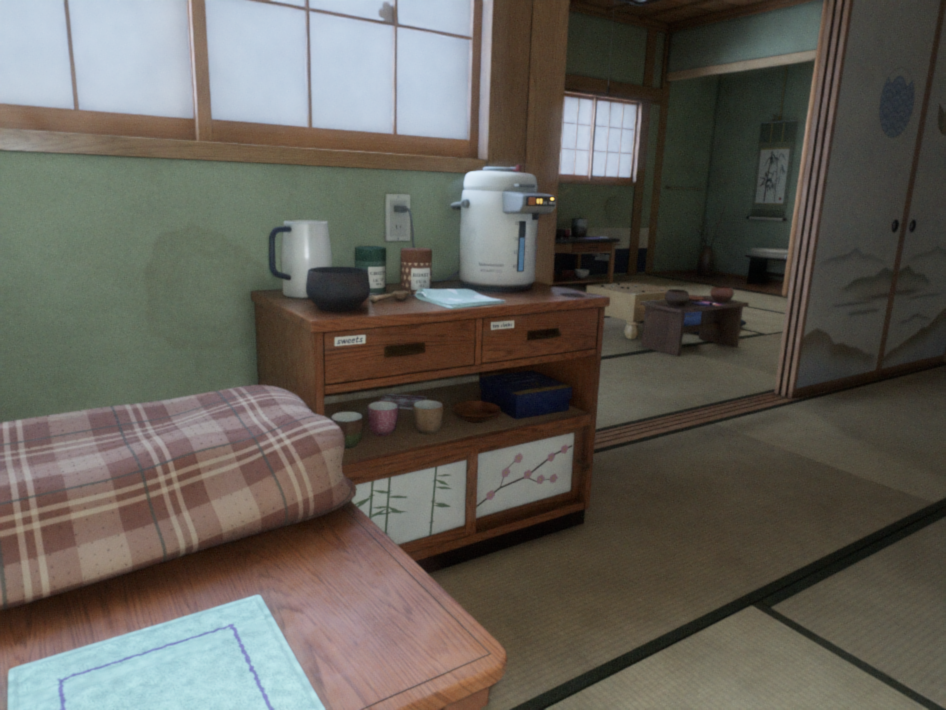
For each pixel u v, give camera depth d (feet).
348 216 5.698
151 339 5.045
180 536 2.824
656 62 23.854
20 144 4.340
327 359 4.401
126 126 4.865
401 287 5.413
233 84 5.144
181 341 5.167
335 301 4.512
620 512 6.429
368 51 5.667
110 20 4.723
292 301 4.939
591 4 21.623
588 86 22.281
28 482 2.773
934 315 12.441
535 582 5.230
